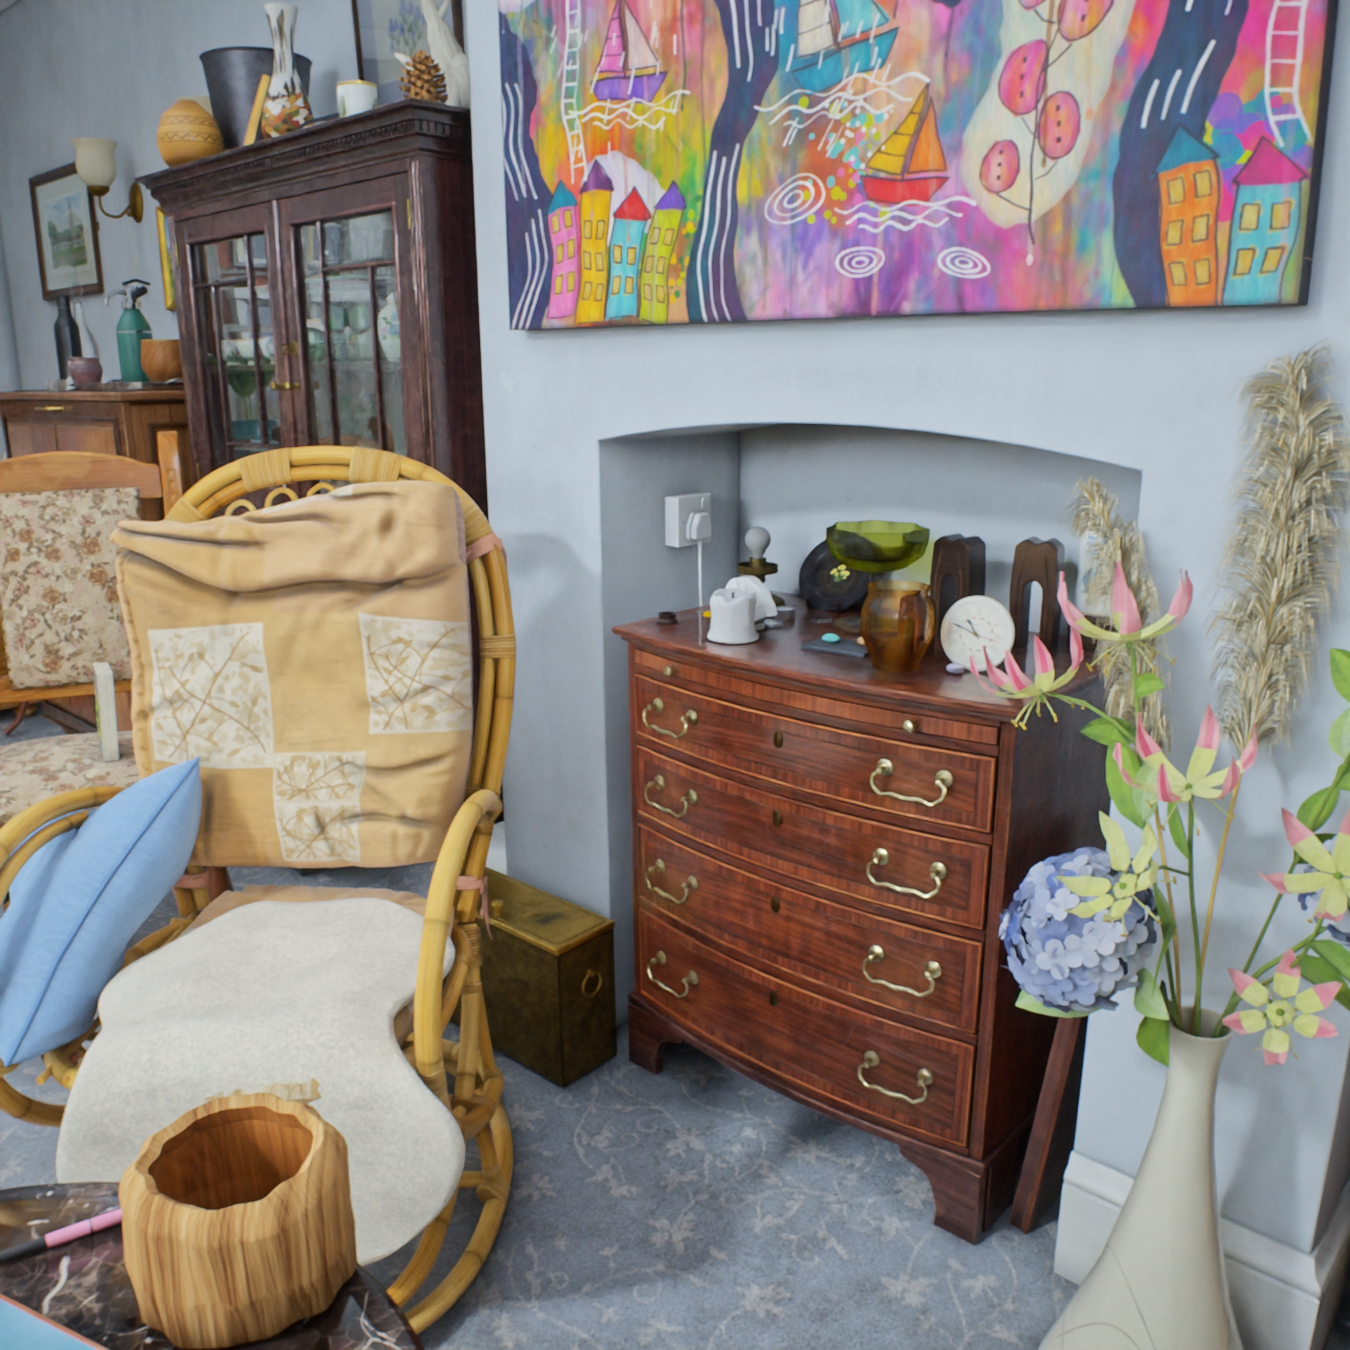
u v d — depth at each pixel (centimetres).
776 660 166.2
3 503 240.9
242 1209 73.8
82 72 359.4
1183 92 116.9
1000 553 186.0
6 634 243.5
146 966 148.9
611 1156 184.0
